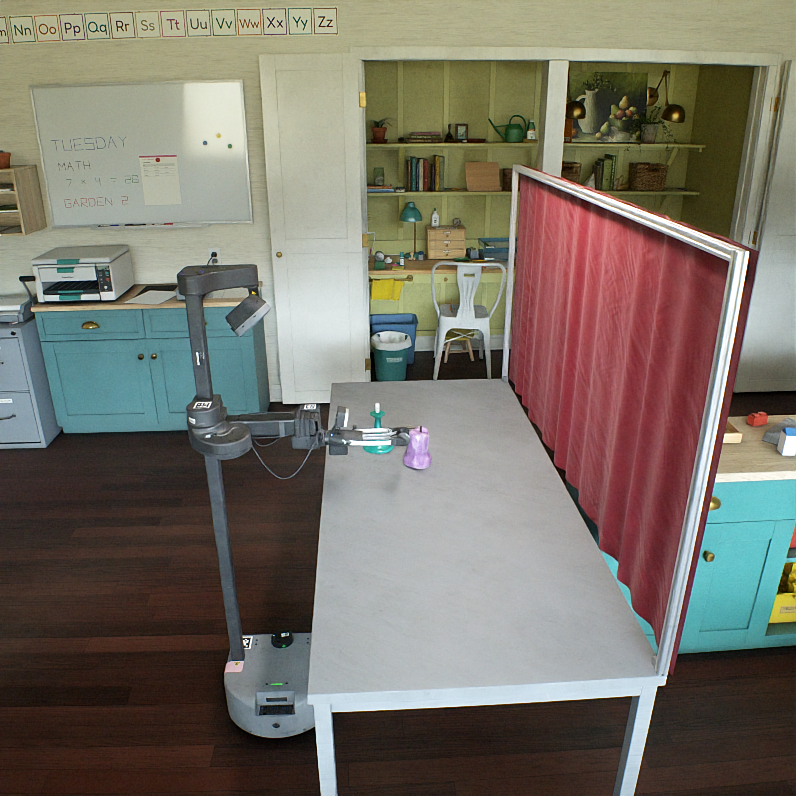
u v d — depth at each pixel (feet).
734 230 14.400
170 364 13.001
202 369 6.005
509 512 6.331
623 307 5.284
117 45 12.260
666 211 17.016
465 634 4.870
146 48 12.309
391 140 16.061
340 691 4.393
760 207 14.002
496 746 6.880
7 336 12.161
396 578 5.459
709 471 3.954
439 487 6.754
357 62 12.294
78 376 12.995
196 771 6.611
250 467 12.305
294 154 12.882
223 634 8.398
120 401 13.234
